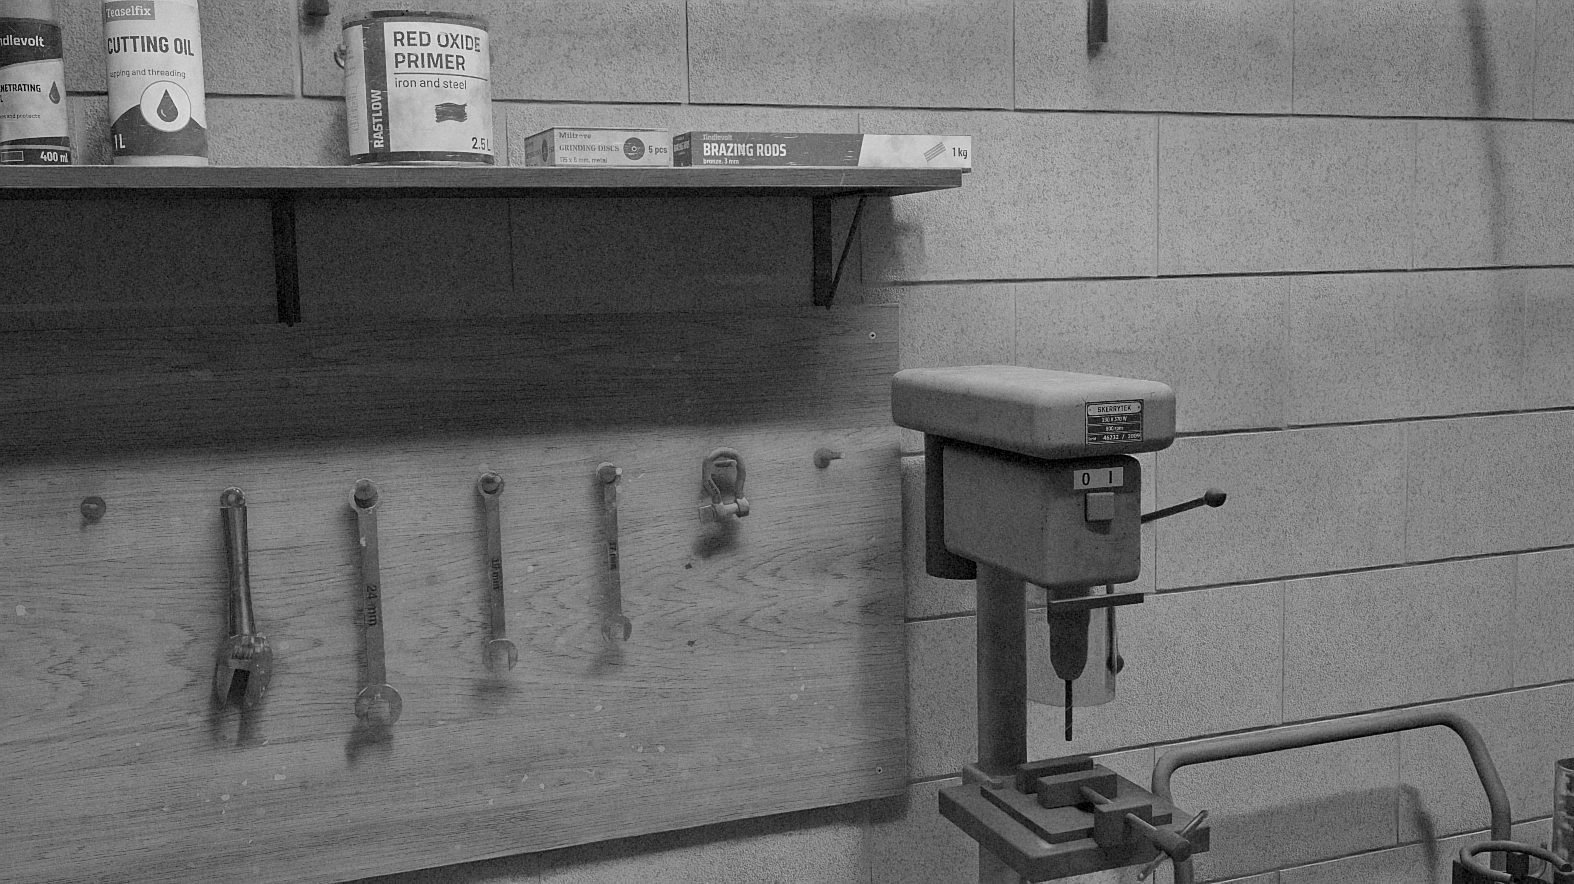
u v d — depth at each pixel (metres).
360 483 1.660
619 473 1.714
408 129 1.512
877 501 1.910
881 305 1.884
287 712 1.681
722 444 1.829
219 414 1.623
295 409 1.650
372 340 1.671
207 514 1.629
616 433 1.781
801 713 1.903
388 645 1.712
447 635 1.735
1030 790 1.645
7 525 1.562
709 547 1.836
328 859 1.713
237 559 1.622
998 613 1.736
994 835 1.577
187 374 1.608
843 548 1.900
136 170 1.405
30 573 1.574
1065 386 1.505
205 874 1.667
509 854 1.788
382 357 1.677
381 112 1.513
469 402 1.716
